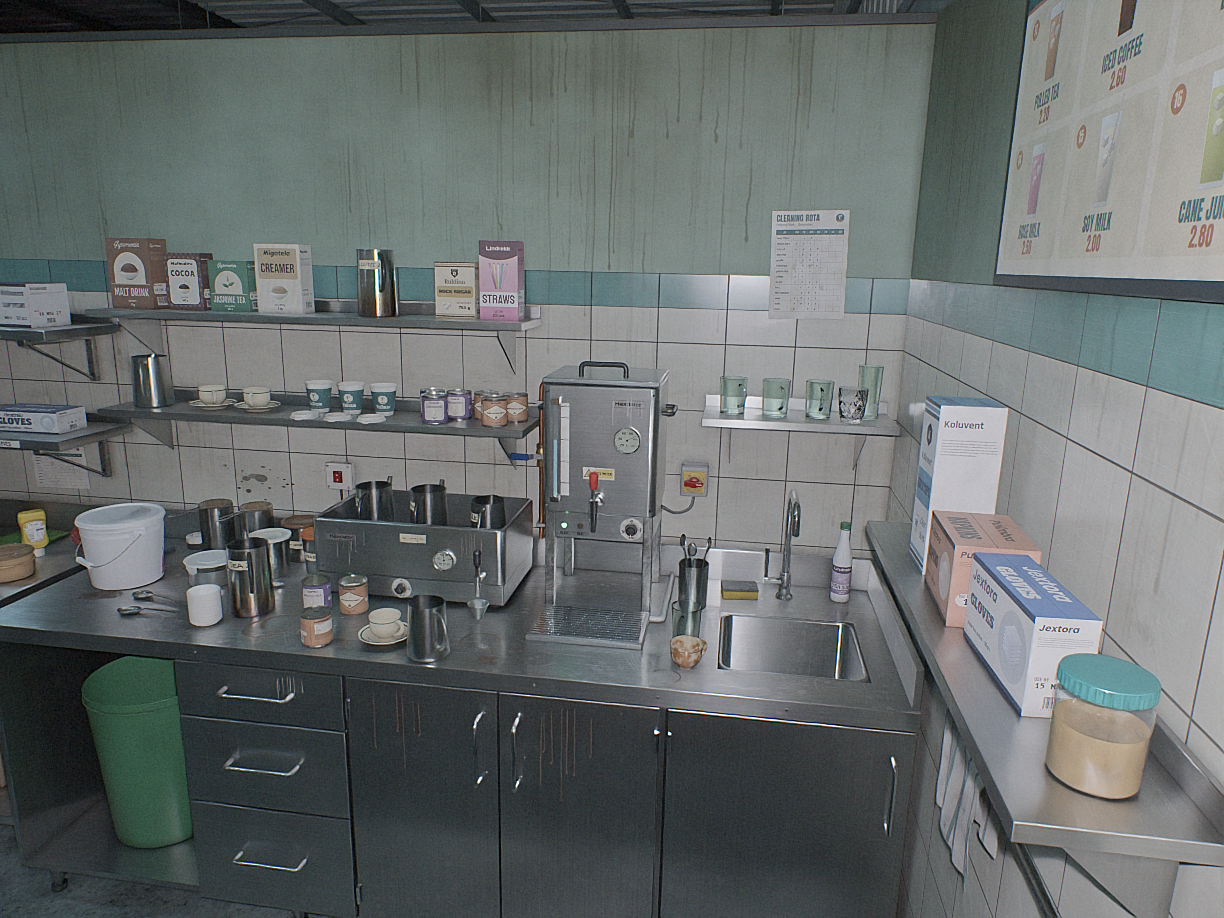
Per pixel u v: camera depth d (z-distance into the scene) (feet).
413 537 7.446
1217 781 2.467
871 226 7.455
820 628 7.411
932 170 6.850
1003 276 4.590
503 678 6.357
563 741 6.412
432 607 6.728
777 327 7.782
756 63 7.302
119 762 7.568
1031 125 4.264
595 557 8.491
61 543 8.995
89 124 8.391
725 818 6.342
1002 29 5.111
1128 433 3.183
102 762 7.678
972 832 4.824
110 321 8.792
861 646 6.935
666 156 7.594
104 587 7.747
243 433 8.902
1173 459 2.847
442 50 7.693
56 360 8.449
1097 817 2.471
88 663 8.300
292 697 6.687
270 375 8.701
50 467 9.374
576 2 18.541
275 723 6.831
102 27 20.731
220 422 8.916
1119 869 2.698
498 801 6.634
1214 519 2.586
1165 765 2.717
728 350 7.901
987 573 3.421
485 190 7.920
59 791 8.023
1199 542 2.662
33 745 7.689
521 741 6.470
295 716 6.749
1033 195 4.176
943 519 4.059
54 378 9.112
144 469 9.193
